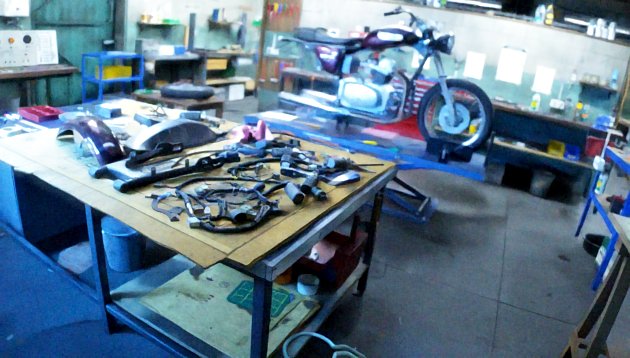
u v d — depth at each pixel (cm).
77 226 230.0
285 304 161.6
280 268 99.5
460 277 237.7
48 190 189.5
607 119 353.0
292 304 162.7
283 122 344.4
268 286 104.0
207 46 642.3
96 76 498.0
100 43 532.4
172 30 618.2
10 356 128.4
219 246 98.4
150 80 608.6
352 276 193.2
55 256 196.3
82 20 494.2
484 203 370.6
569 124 373.1
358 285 212.1
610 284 137.2
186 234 101.6
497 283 235.0
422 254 260.5
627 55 379.8
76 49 500.1
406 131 477.5
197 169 142.2
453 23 459.4
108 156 136.3
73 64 500.2
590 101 412.0
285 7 544.3
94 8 504.1
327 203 133.9
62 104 504.9
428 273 238.3
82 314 160.3
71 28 481.9
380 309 199.3
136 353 146.6
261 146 176.1
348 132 340.1
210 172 146.8
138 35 560.0
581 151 430.8
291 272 179.8
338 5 516.7
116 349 146.1
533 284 237.6
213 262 92.5
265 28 572.1
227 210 118.5
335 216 127.8
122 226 207.9
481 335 186.2
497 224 325.2
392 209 319.6
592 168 375.3
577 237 318.2
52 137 161.9
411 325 189.5
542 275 249.7
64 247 206.0
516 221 337.1
